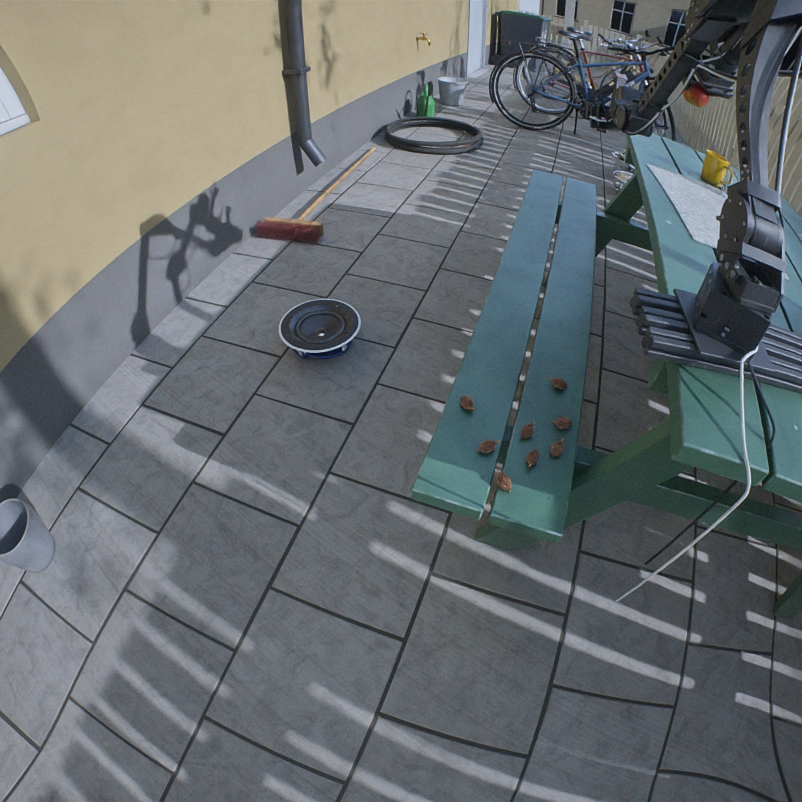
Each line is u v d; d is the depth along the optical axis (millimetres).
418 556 1117
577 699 882
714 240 764
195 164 1556
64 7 773
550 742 823
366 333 1630
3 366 1041
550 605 1031
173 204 1533
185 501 1204
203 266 1827
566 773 769
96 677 877
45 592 1001
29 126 820
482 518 1181
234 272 1887
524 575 1082
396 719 876
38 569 1013
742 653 885
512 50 5306
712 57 574
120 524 1150
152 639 960
